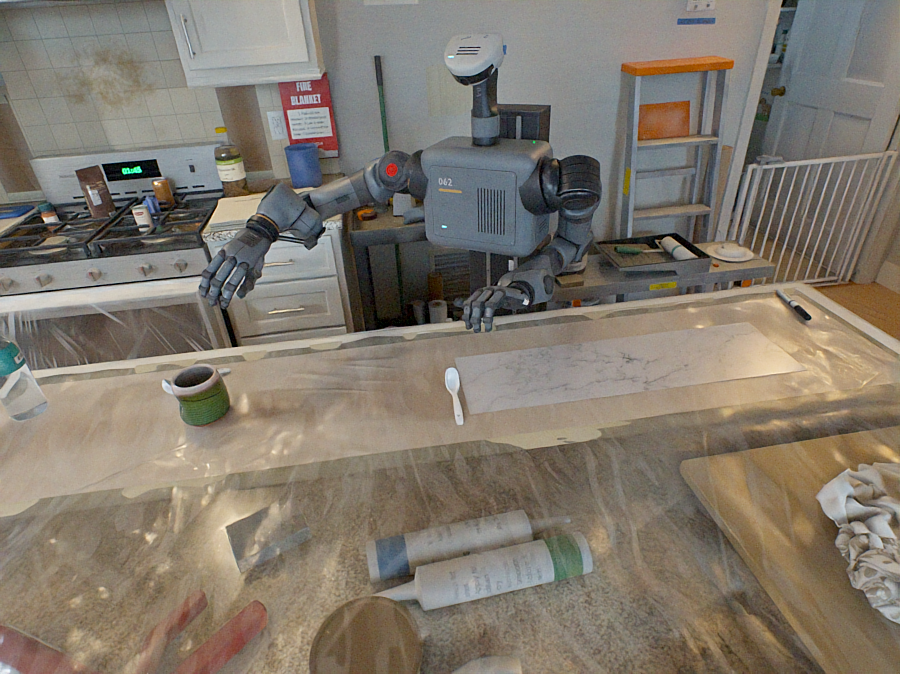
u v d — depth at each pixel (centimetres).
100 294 185.6
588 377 101.6
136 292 185.8
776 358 103.3
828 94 312.3
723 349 106.9
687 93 243.6
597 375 102.0
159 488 83.7
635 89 224.9
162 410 100.6
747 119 252.0
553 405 95.4
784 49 349.6
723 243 235.9
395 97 228.3
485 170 118.2
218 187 229.6
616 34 227.0
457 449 87.2
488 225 124.5
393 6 211.2
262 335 207.7
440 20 215.8
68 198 223.9
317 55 191.7
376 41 216.6
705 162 261.8
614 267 236.0
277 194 104.9
